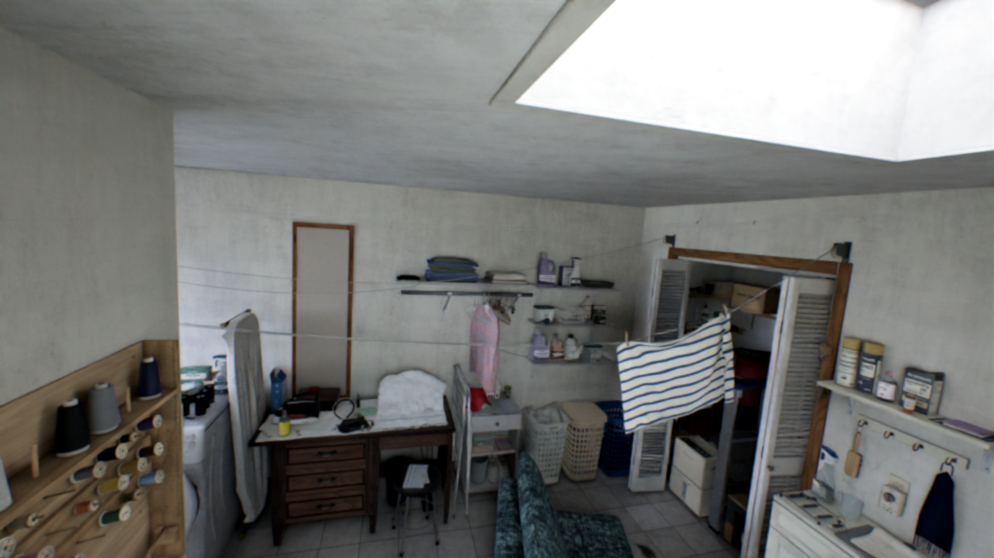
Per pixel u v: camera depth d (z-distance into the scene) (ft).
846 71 3.419
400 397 9.178
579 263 11.251
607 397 12.085
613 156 4.487
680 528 9.382
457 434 10.592
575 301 11.377
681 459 10.304
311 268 9.357
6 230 2.174
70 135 2.575
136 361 3.286
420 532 8.747
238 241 8.996
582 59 2.806
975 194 4.973
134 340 3.286
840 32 3.349
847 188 5.671
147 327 3.454
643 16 2.881
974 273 4.957
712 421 11.078
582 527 7.508
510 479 7.838
